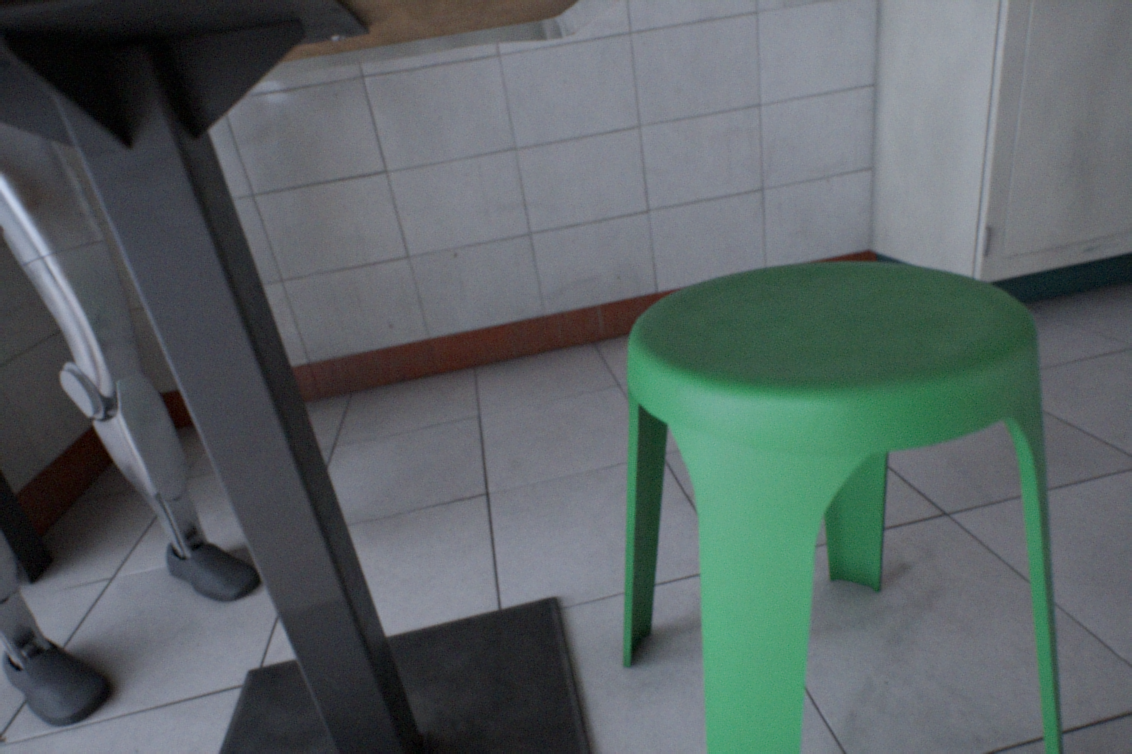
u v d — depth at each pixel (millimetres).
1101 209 1428
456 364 1756
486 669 812
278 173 1512
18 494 1262
